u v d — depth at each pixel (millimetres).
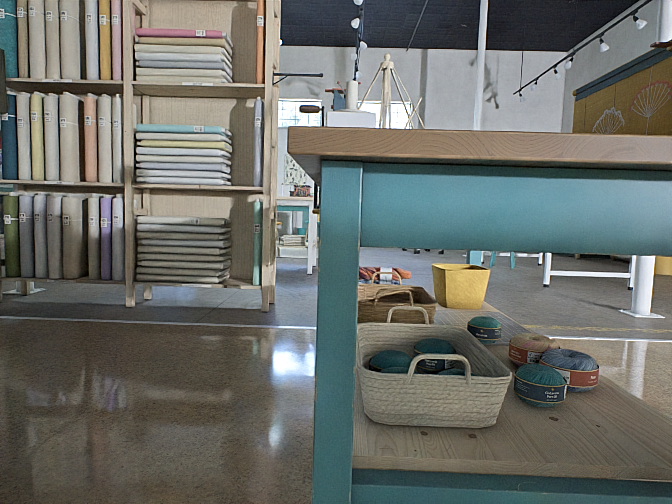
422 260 6542
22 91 3083
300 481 1106
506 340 1344
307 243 5221
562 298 3760
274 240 3140
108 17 2811
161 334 2345
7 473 1103
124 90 2815
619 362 2108
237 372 1831
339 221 598
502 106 9786
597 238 608
